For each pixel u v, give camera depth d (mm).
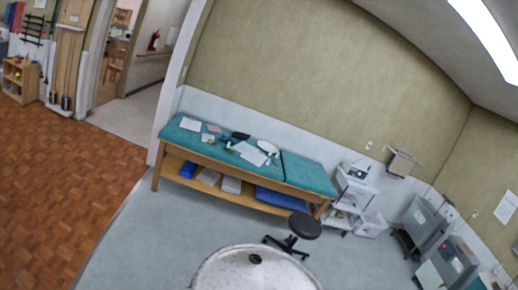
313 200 2294
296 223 1878
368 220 3343
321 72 2465
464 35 1213
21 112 1911
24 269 704
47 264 889
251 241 2166
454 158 2804
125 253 1412
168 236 1790
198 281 737
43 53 2126
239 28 2265
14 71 1834
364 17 2202
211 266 852
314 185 2223
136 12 5700
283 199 2443
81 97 2452
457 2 846
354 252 2533
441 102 2594
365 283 2047
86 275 1048
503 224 1492
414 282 2203
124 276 1232
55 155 1802
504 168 1748
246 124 2679
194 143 2023
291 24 2256
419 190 3177
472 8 770
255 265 942
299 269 1011
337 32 2284
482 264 1557
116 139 2671
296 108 2624
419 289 2077
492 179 1926
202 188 2223
